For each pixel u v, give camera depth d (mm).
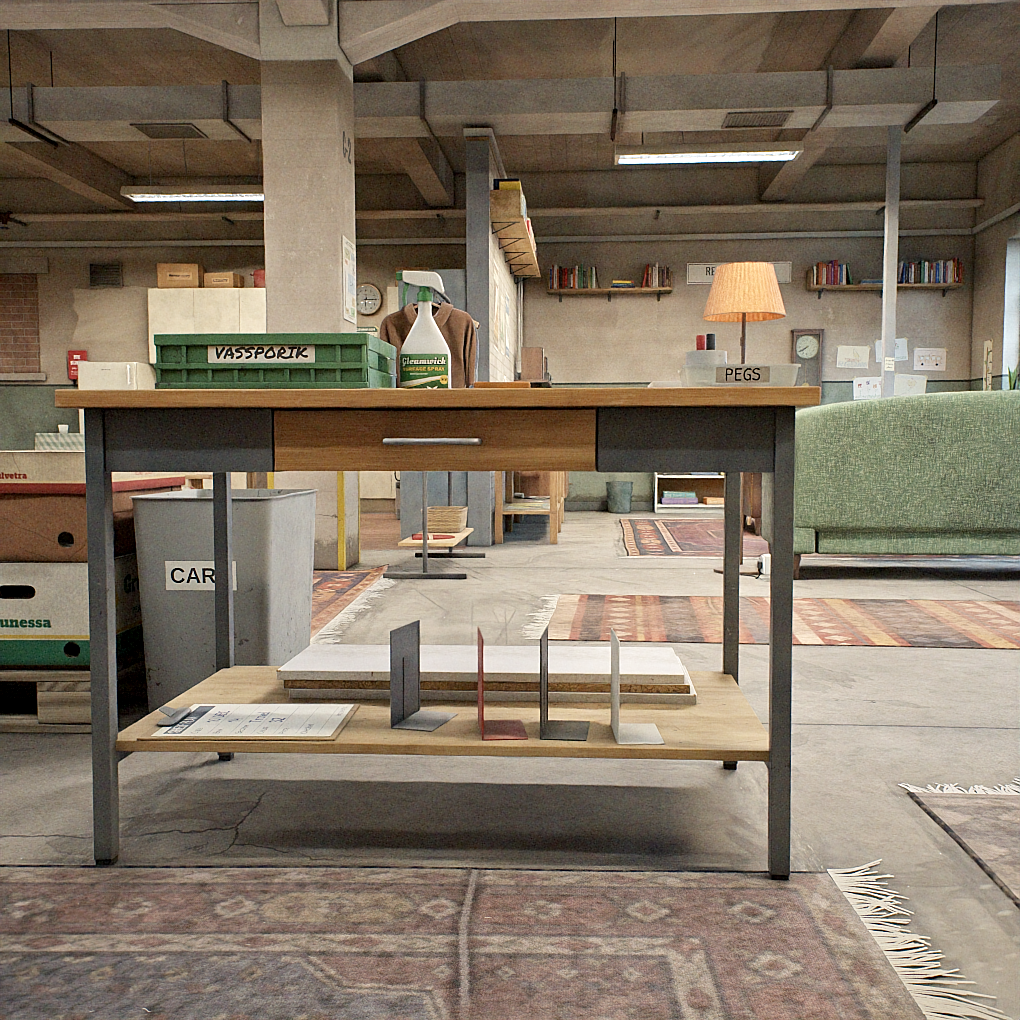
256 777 2189
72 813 1987
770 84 6614
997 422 5053
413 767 2250
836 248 10385
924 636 3746
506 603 4537
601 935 1479
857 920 1528
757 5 5637
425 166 9076
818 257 10401
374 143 9543
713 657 3395
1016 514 5140
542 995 1322
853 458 5133
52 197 10852
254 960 1413
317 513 5691
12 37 7135
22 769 2256
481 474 7015
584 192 10507
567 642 3650
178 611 2577
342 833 1874
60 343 10939
